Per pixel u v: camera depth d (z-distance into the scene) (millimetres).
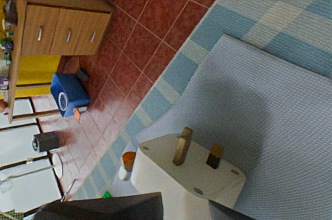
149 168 143
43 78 2456
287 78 118
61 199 2679
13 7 1311
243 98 137
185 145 133
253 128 134
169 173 130
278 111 123
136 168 155
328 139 107
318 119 109
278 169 125
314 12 109
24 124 3455
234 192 128
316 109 110
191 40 167
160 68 1193
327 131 107
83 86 2040
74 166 2354
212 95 153
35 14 1240
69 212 65
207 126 158
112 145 274
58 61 2358
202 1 957
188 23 1024
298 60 115
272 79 124
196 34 163
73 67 2212
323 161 109
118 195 268
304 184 116
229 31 143
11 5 1318
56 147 2732
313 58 110
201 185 123
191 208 118
